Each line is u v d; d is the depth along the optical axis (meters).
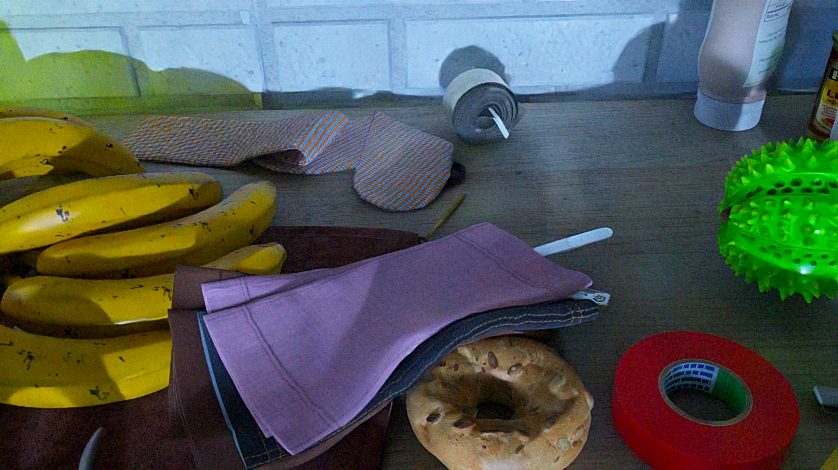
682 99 0.675
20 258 0.467
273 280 0.437
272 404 0.367
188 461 0.359
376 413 0.381
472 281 0.446
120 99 0.694
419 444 0.370
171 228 0.449
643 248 0.496
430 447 0.349
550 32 0.662
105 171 0.542
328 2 0.642
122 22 0.653
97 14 0.645
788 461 0.358
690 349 0.393
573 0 0.649
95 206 0.447
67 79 0.676
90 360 0.370
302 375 0.385
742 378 0.376
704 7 0.658
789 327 0.433
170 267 0.444
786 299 0.452
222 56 0.667
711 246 0.497
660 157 0.592
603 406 0.387
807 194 0.398
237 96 0.695
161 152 0.605
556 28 0.660
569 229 0.515
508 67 0.680
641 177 0.568
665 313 0.444
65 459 0.362
